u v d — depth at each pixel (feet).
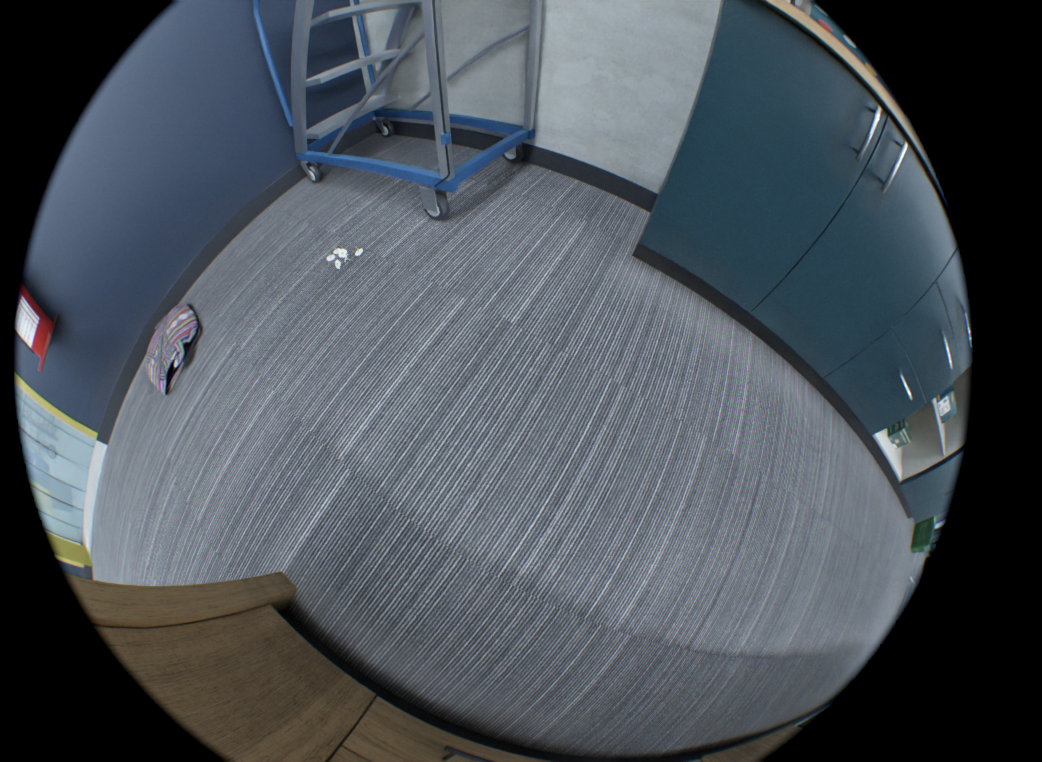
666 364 2.250
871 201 0.525
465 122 3.294
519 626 1.432
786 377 2.181
